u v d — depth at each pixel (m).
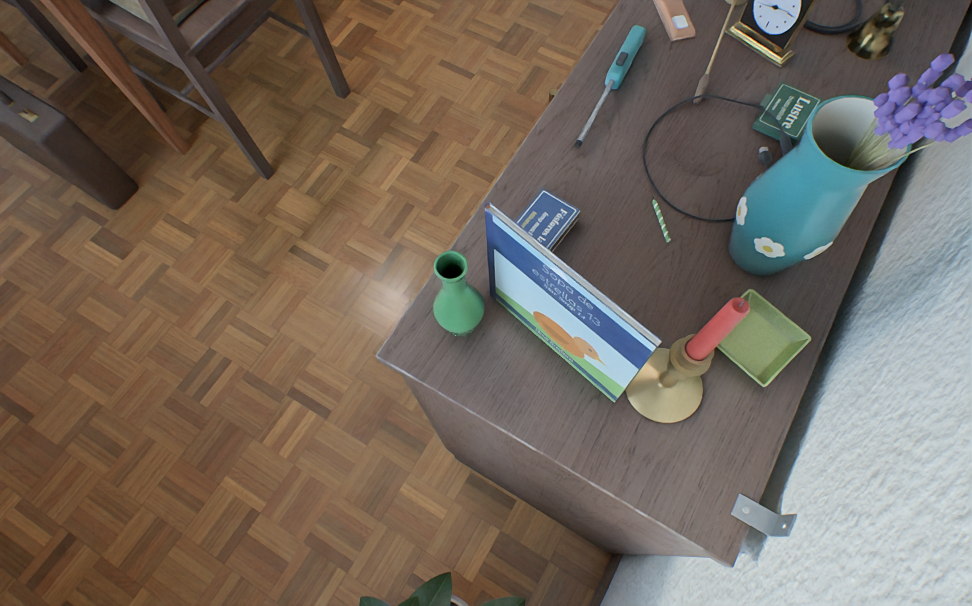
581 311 0.543
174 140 1.767
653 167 0.786
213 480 1.448
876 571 0.417
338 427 1.489
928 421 0.451
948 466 0.402
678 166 0.785
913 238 0.665
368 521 1.400
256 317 1.612
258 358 1.566
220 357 1.570
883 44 0.827
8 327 1.622
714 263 0.729
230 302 1.631
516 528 1.384
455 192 1.749
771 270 0.690
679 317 0.703
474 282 0.729
